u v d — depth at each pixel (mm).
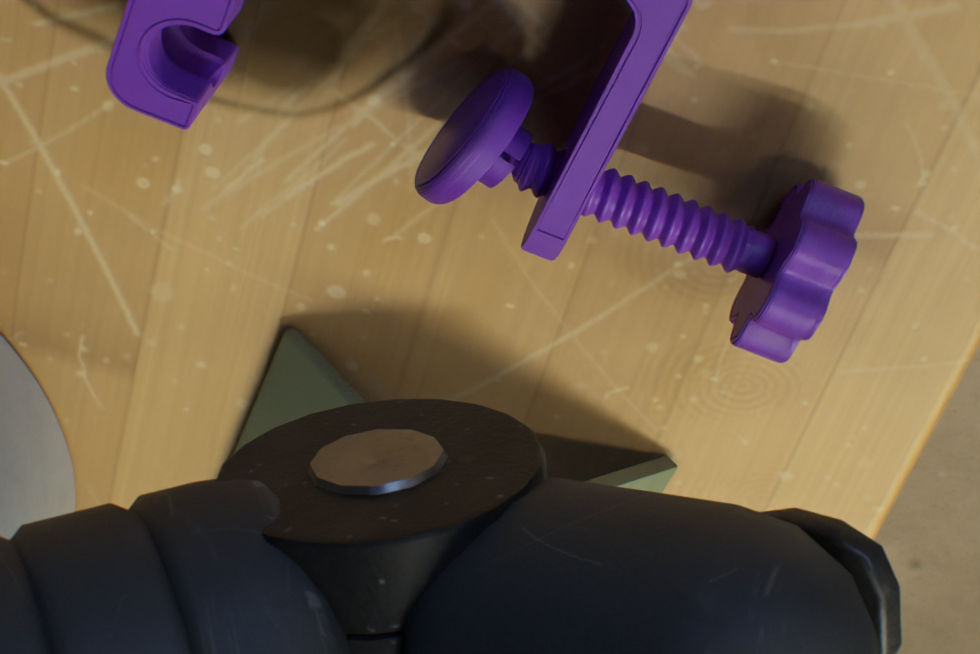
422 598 108
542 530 107
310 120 280
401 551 107
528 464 113
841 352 291
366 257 292
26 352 313
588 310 293
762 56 264
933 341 287
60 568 106
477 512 108
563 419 306
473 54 270
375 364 304
